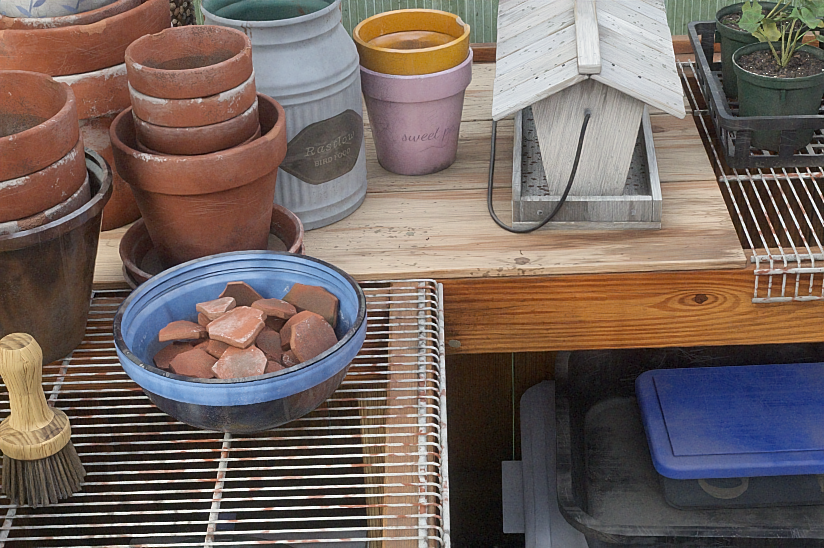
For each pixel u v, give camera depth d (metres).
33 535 2.048
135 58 1.303
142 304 1.239
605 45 1.447
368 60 1.528
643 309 1.441
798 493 1.815
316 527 2.286
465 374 2.196
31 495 1.142
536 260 1.426
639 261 1.416
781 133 1.547
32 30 1.366
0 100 1.301
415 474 1.152
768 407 1.828
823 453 1.750
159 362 1.212
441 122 1.559
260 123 1.378
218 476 1.164
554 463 1.893
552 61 1.439
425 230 1.487
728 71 1.702
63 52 1.376
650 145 1.553
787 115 1.567
